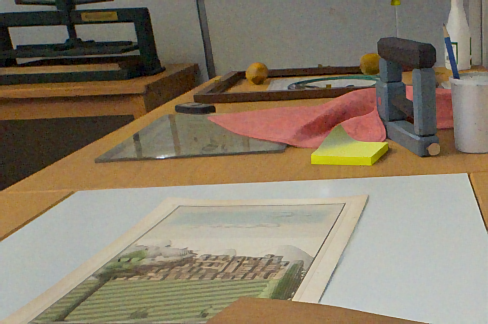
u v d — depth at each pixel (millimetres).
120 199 706
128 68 2299
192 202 681
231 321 427
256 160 841
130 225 627
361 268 515
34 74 2242
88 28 2664
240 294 477
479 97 799
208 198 698
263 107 1199
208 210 657
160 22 2668
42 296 485
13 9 2625
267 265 524
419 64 784
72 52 2222
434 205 651
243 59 2736
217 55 2726
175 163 841
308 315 427
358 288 482
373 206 655
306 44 2725
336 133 857
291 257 538
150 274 515
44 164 2866
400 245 557
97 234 607
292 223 613
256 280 498
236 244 569
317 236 580
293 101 1249
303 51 2735
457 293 469
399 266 516
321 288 481
